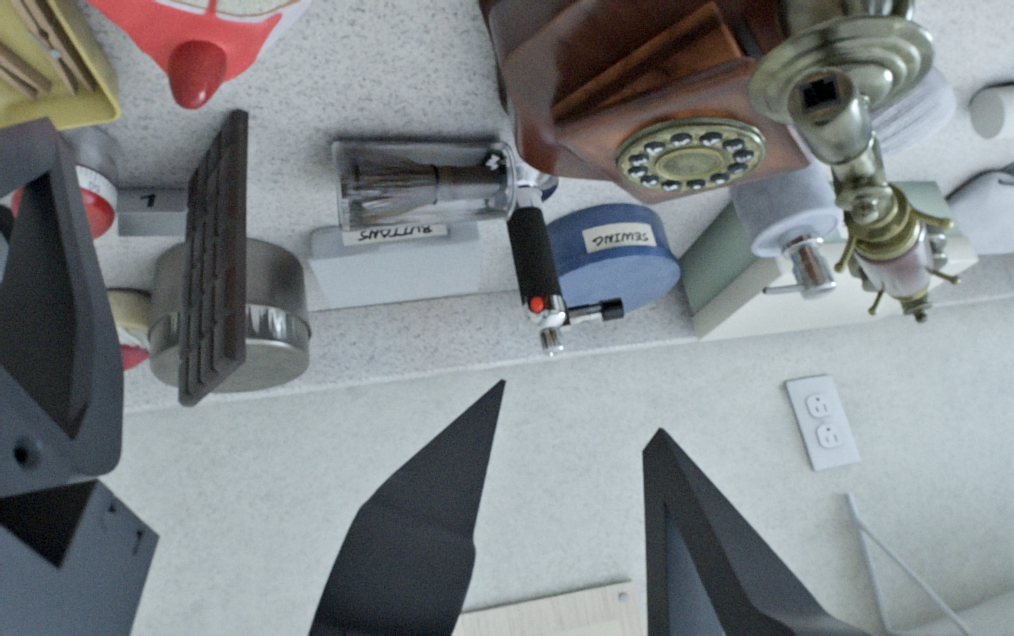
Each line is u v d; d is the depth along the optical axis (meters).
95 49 0.298
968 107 0.506
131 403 0.611
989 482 0.723
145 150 0.396
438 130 0.434
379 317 0.680
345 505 0.629
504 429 0.680
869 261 0.237
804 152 0.324
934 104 0.416
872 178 0.179
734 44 0.276
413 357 0.666
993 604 0.630
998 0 0.381
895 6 0.206
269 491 0.625
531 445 0.677
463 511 0.105
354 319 0.676
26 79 0.304
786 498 0.686
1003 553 0.687
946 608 0.549
